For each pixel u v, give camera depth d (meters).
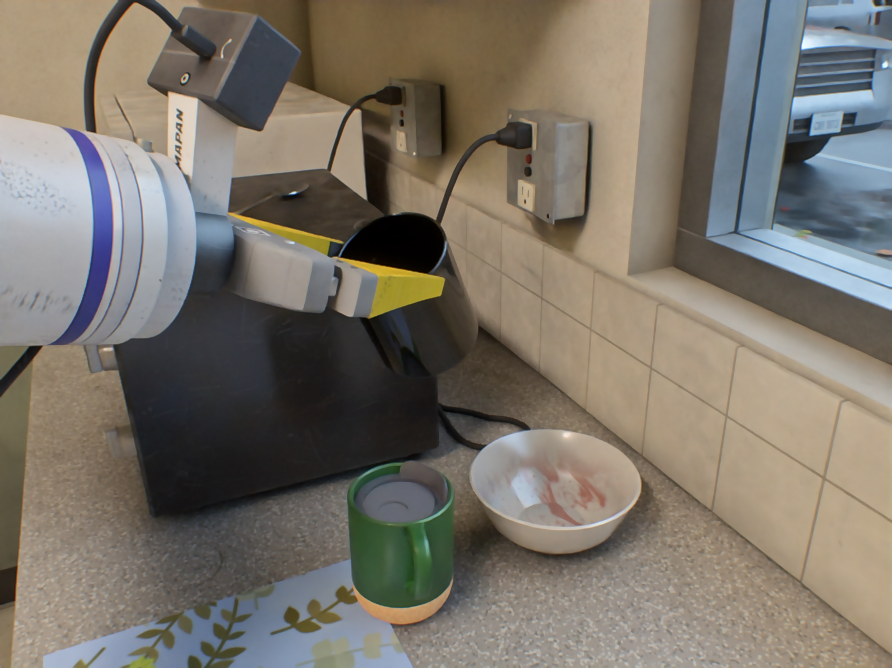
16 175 0.296
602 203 0.824
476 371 1.025
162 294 0.352
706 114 0.743
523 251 0.987
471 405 0.943
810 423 0.611
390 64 1.304
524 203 0.865
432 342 0.534
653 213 0.793
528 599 0.644
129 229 0.328
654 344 0.775
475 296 1.149
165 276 0.348
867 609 0.594
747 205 0.784
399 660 0.587
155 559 0.698
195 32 0.354
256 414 0.724
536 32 0.878
